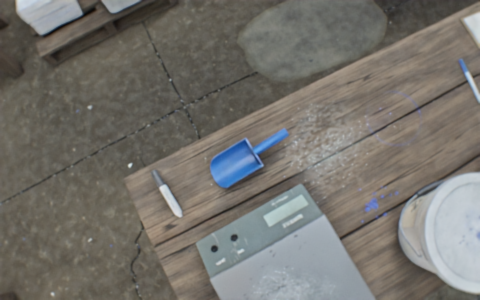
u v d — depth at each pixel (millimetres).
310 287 731
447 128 885
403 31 1873
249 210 861
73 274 1648
